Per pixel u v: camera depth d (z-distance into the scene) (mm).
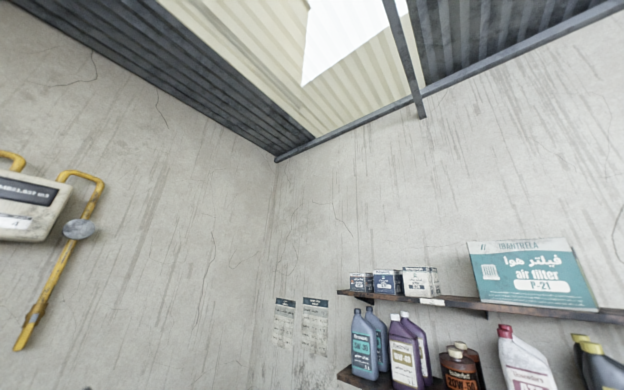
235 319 1390
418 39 983
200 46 1019
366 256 1131
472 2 847
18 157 750
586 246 670
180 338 1119
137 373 957
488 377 709
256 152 1847
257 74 1169
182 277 1183
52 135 887
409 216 1057
